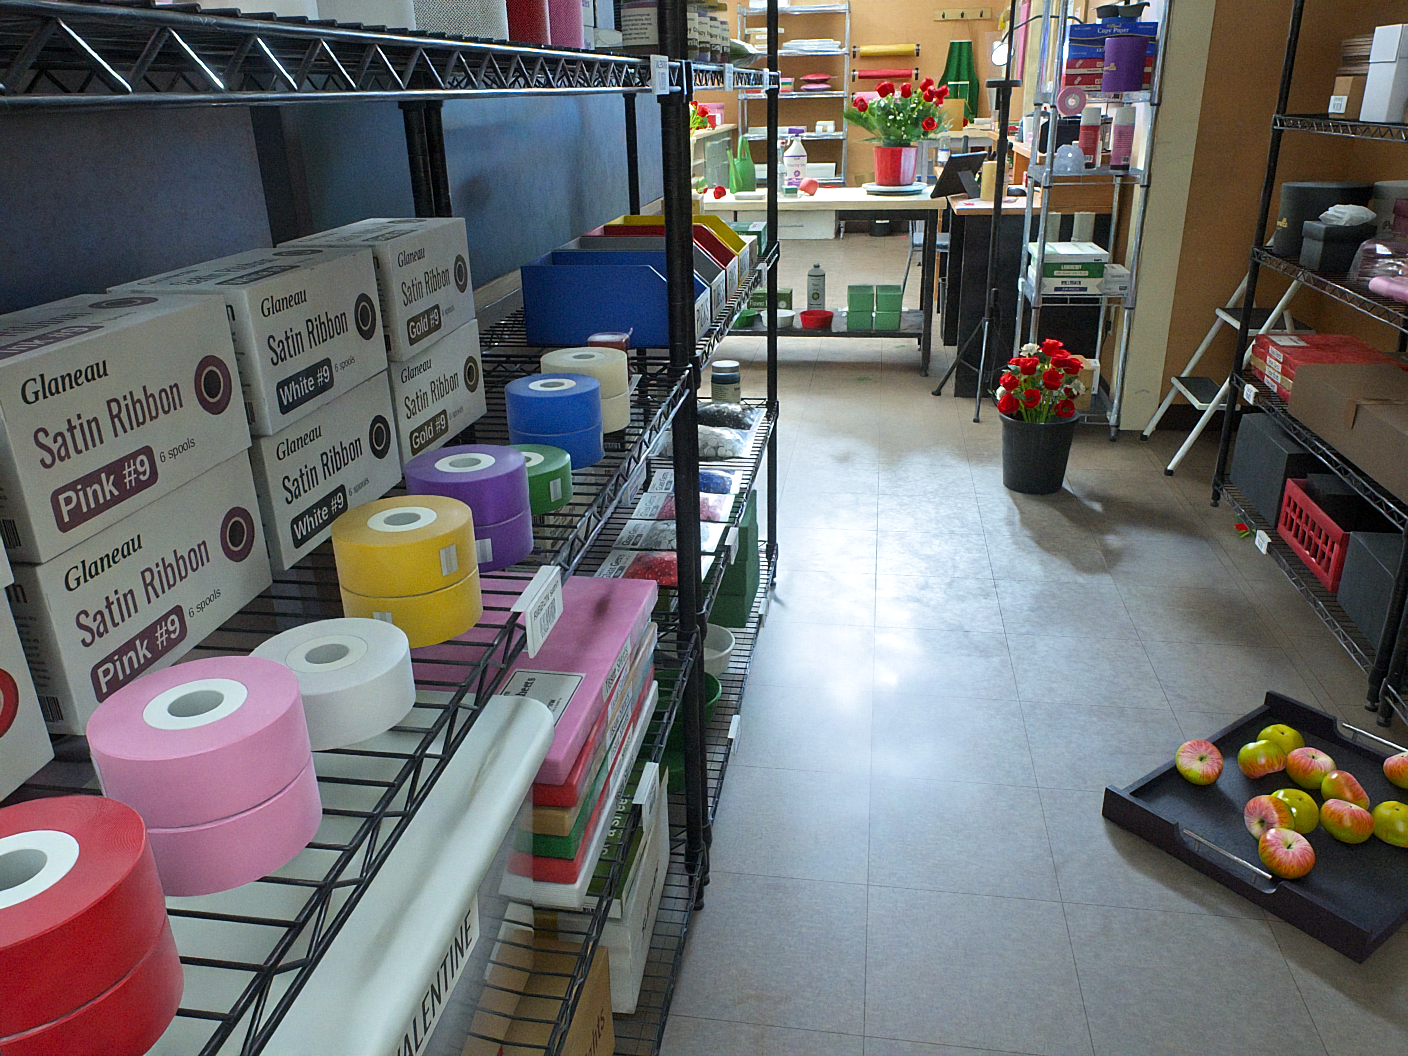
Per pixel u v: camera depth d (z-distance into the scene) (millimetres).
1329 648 2439
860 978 1571
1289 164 3585
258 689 505
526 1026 1155
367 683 583
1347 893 1693
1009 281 4250
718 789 1832
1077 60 3588
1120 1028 1477
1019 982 1557
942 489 3451
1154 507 3264
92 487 597
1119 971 1572
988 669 2388
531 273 1471
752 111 9253
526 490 816
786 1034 1481
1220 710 2212
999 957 1602
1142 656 2425
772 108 2370
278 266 823
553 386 1033
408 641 687
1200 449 3761
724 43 1729
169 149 947
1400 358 2809
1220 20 3461
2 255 771
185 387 674
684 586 1491
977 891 1734
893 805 1945
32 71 792
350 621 648
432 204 1354
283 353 781
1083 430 3996
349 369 883
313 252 895
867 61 8964
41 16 307
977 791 1978
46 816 419
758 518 3256
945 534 3107
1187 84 3533
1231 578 2791
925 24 8792
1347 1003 1508
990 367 4389
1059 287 3725
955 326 5285
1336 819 1779
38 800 428
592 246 1742
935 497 3386
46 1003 367
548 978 1217
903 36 8851
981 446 3849
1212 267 3743
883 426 4101
